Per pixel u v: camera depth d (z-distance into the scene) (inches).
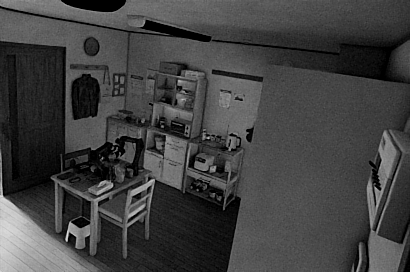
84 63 170.80
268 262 51.77
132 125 185.97
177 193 173.83
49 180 169.02
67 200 151.18
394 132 34.83
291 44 122.16
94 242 113.22
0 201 142.32
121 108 207.68
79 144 181.98
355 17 44.82
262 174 49.64
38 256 110.40
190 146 166.32
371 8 37.82
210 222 148.43
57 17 144.74
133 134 186.79
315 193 45.55
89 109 179.94
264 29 79.91
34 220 131.18
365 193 41.78
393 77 61.57
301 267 48.69
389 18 42.98
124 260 114.50
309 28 65.07
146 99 198.75
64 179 116.84
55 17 146.68
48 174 167.63
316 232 46.43
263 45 151.37
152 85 193.85
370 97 39.52
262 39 116.45
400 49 63.99
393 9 37.58
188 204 163.01
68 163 177.88
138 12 79.29
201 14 66.59
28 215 134.17
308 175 45.66
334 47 105.88
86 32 166.79
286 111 45.81
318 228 46.16
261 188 50.16
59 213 122.81
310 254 47.52
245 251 53.87
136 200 126.82
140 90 200.10
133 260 115.17
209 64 169.66
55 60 154.56
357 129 41.01
